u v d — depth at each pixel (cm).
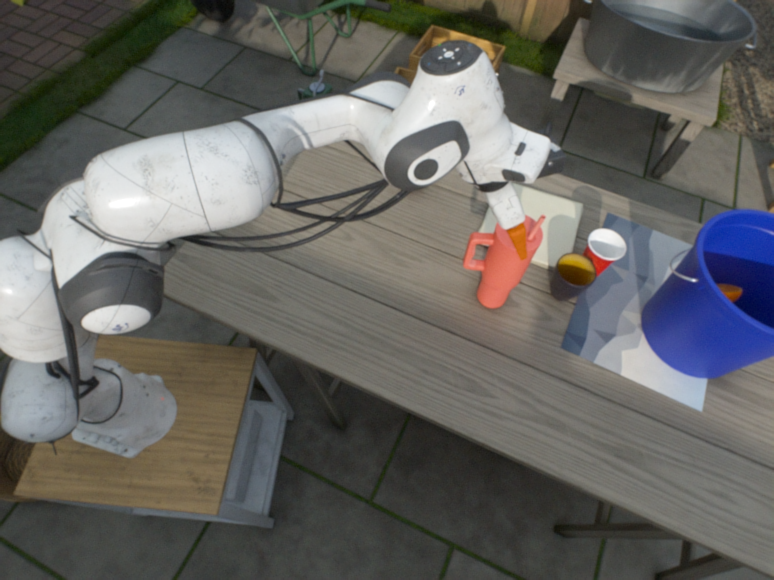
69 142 227.3
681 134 205.1
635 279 103.8
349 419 163.6
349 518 147.8
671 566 143.6
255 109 243.9
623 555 144.8
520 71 268.3
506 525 148.1
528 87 261.0
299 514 147.9
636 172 229.9
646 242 109.2
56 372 68.2
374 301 98.8
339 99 58.6
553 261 104.5
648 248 108.3
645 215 113.6
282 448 157.8
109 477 95.8
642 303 100.7
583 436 85.8
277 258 103.8
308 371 126.2
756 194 225.3
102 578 137.1
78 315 47.8
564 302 100.3
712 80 205.2
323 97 58.5
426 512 149.3
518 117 247.7
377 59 269.0
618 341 95.8
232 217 49.6
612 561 143.9
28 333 55.1
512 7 274.5
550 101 219.6
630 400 89.7
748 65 280.9
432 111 51.5
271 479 140.3
